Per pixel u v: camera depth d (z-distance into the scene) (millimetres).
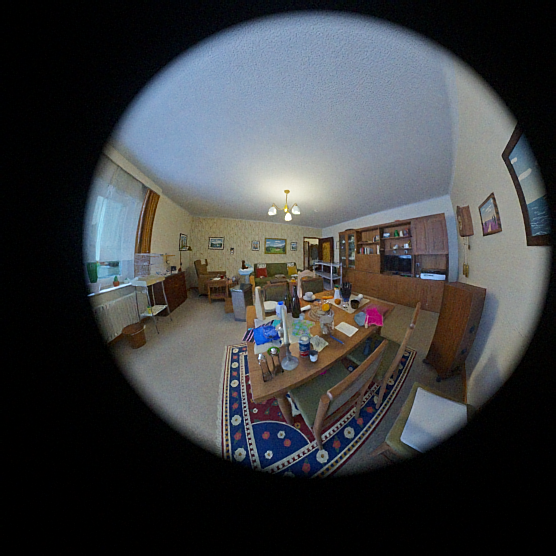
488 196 309
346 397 201
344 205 2700
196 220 2543
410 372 552
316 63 231
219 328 1190
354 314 852
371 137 808
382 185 1675
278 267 3969
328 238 4880
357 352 650
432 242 1608
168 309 888
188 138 501
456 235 1380
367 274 2855
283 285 1273
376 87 340
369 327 646
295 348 487
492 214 308
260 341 498
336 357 422
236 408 277
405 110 442
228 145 782
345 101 491
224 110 422
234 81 246
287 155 1106
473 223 651
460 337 362
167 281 1090
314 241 7472
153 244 996
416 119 479
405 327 1268
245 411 279
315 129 775
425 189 1510
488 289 354
